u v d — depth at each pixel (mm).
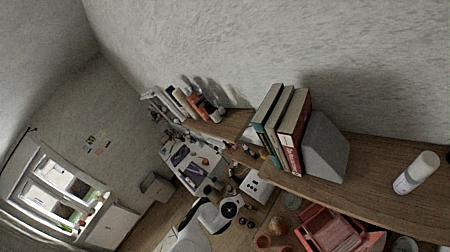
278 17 200
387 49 114
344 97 224
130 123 1962
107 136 1753
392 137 184
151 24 431
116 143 1845
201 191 1117
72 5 569
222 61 385
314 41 192
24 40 408
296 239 435
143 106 2068
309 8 157
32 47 507
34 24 406
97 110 1634
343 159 208
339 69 195
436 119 91
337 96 234
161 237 1654
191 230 341
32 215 959
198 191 1091
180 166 1460
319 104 282
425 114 106
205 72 483
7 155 791
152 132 2203
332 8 135
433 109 91
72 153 1430
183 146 1705
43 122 1151
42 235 902
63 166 1400
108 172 1777
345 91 214
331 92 239
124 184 1942
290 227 487
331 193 212
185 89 518
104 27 735
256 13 218
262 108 246
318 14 155
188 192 2078
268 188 715
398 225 96
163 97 1052
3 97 463
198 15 297
